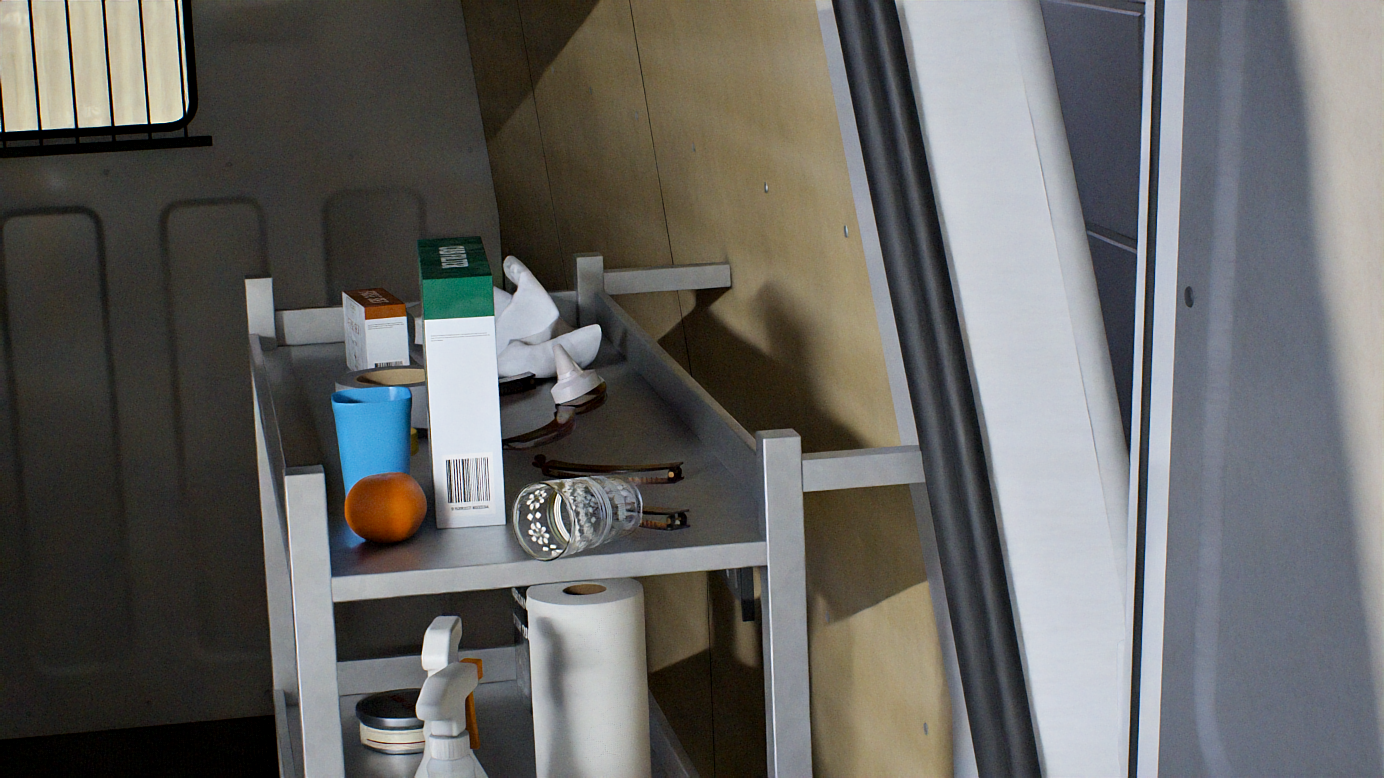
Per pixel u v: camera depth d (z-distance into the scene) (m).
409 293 5.780
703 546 2.168
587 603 2.662
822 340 2.729
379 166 5.712
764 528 2.179
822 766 3.036
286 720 3.042
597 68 3.908
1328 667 1.666
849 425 2.681
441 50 5.692
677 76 3.262
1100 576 2.160
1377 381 1.570
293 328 3.103
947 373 2.123
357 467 2.269
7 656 5.756
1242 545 1.785
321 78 5.659
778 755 2.208
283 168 5.678
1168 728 1.914
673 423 2.620
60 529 5.739
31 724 5.791
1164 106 1.865
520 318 2.922
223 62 5.619
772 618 2.187
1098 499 2.158
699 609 3.733
